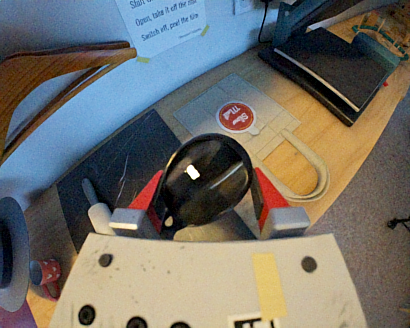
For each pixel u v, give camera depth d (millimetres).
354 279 840
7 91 170
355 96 321
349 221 1004
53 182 449
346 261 904
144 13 275
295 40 420
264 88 470
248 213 349
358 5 681
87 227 376
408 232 848
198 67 492
